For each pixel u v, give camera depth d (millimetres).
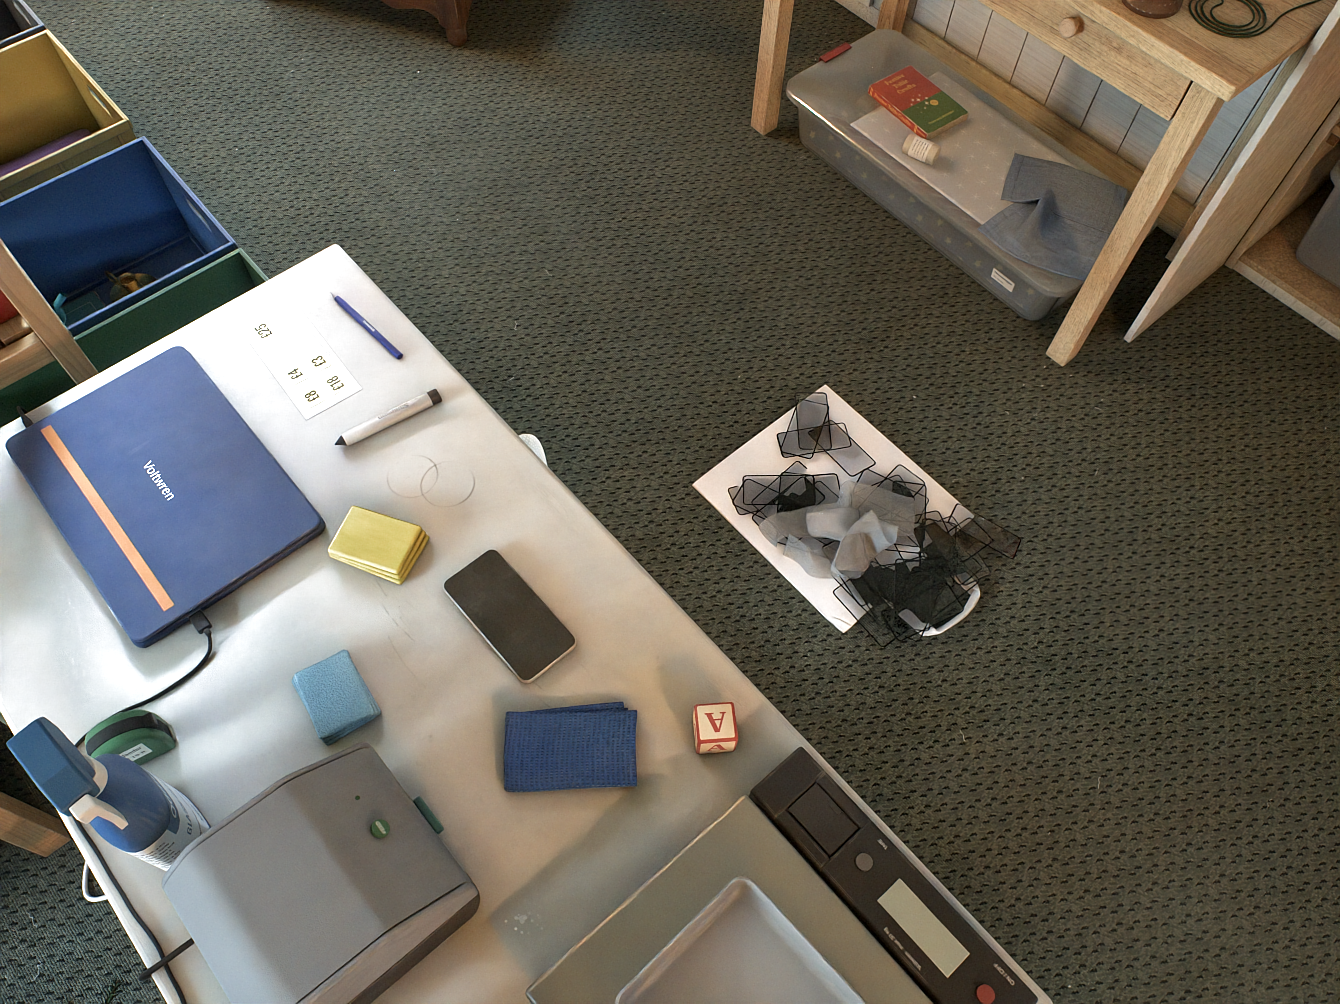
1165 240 2411
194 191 2435
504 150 2521
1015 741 1812
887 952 912
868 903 939
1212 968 1636
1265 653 1902
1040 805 1758
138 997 1589
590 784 1011
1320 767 1799
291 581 1127
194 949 943
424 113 2581
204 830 964
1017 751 1803
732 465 2071
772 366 2209
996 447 2117
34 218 2083
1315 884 1702
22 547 1142
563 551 1151
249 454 1181
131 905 958
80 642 1088
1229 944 1654
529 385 2174
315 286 1335
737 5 2815
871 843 965
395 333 1299
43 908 1650
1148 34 1602
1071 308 2105
